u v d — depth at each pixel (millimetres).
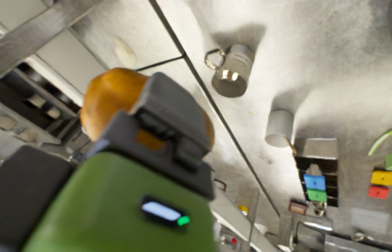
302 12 304
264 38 358
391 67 319
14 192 62
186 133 88
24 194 64
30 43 244
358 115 415
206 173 89
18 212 60
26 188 65
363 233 902
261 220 1447
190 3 357
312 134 513
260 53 385
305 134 523
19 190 63
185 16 381
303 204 911
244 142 669
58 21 269
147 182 61
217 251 63
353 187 641
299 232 1323
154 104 84
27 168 69
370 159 507
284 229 1084
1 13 225
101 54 574
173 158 81
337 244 1043
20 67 2455
